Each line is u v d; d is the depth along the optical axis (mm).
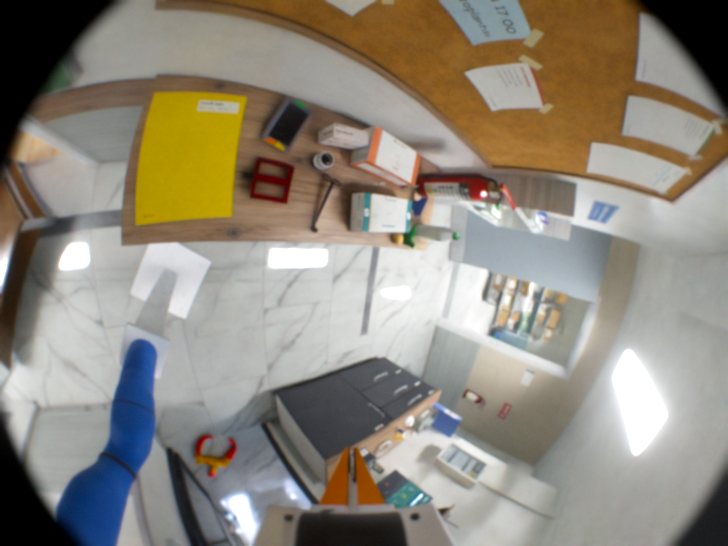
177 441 1120
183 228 372
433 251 2810
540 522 802
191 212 369
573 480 1005
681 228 298
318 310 1861
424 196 865
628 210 518
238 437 1566
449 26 155
